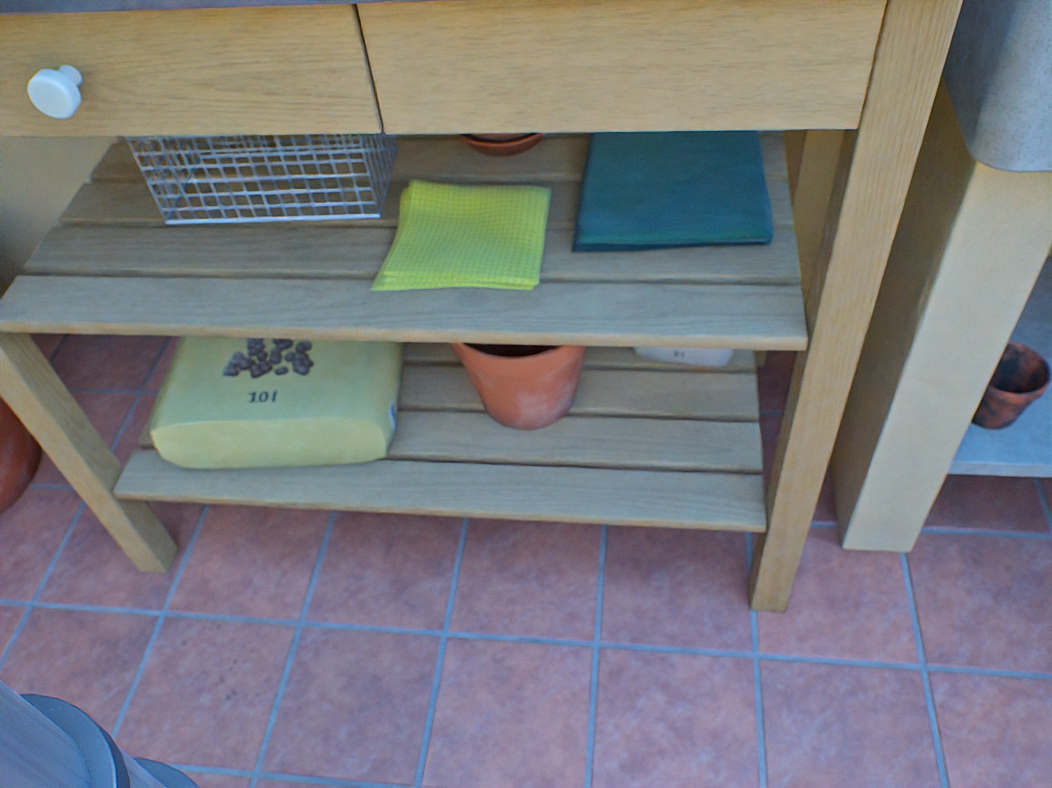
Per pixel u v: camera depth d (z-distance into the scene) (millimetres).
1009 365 1082
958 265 830
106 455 1122
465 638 1174
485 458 1124
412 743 1089
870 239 698
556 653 1149
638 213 906
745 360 1184
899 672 1094
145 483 1137
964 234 803
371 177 1018
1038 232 793
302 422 1062
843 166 677
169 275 943
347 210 975
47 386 1007
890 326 998
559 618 1181
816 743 1048
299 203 991
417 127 672
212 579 1266
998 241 805
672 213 898
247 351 1133
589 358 1211
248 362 1119
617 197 928
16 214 1448
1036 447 1060
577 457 1104
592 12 590
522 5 592
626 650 1143
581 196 927
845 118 626
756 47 595
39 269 959
